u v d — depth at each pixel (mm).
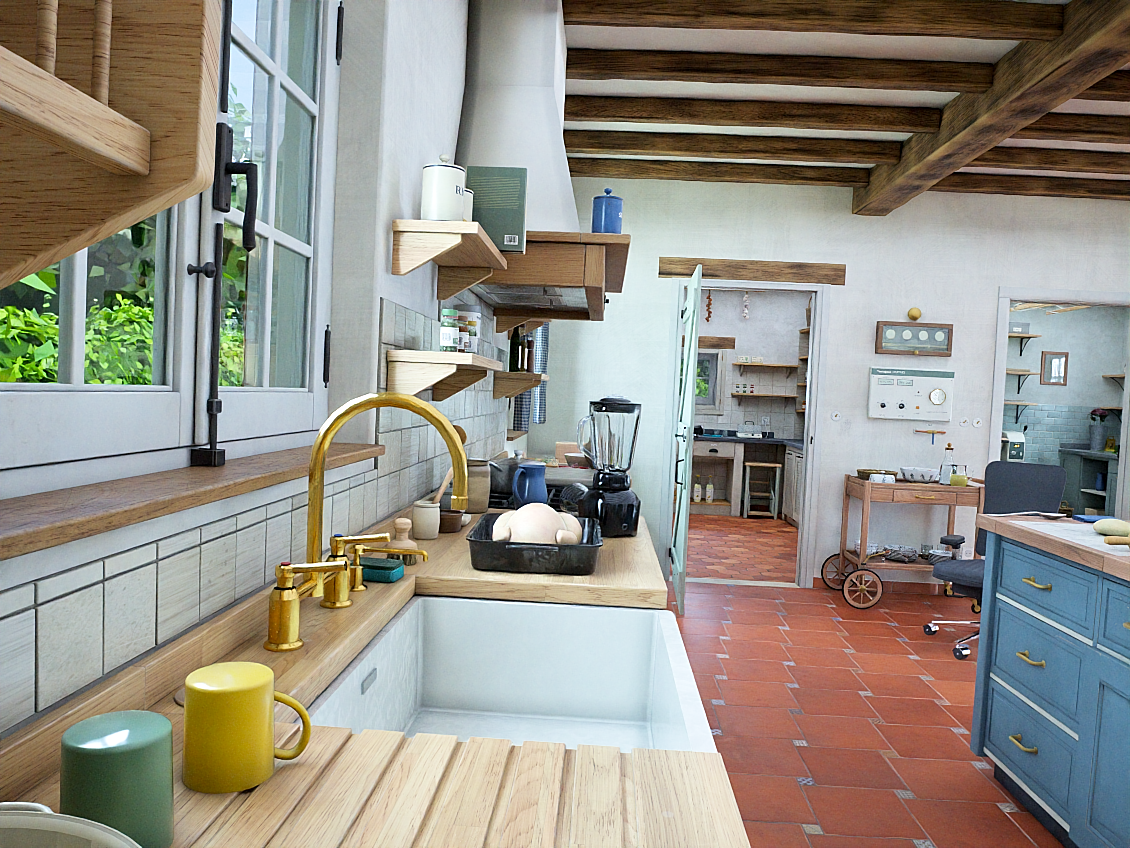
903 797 2643
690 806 733
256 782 732
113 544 865
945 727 3247
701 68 3537
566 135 4687
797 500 8141
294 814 696
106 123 442
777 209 5527
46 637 745
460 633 1580
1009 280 5465
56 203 493
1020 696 2572
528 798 736
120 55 487
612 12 3000
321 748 816
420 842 662
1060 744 2334
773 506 8823
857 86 3569
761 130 4547
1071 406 9157
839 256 5518
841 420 5564
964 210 5462
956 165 4264
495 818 707
